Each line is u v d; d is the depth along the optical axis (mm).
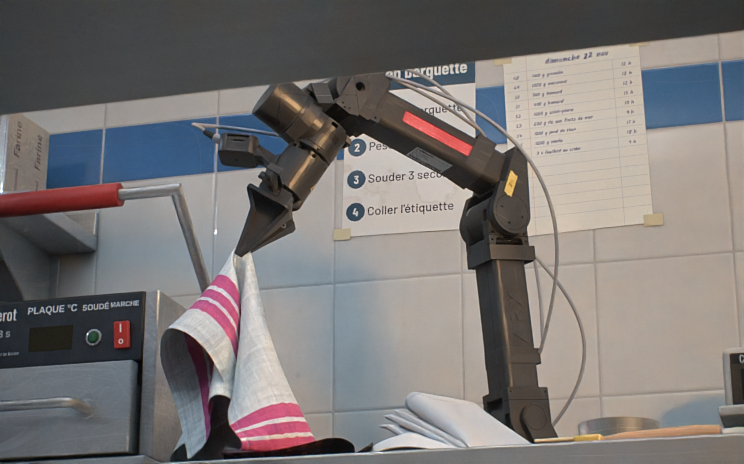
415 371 2439
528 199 2115
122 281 2619
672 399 2323
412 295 2478
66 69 682
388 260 2506
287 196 1970
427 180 2528
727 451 1589
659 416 2321
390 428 1940
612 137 2468
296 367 2492
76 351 2061
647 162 2441
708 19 636
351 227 2538
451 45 659
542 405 2047
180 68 681
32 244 2602
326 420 2453
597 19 636
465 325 2440
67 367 2033
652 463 1604
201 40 655
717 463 1588
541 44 658
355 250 2526
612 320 2382
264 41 656
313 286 2526
